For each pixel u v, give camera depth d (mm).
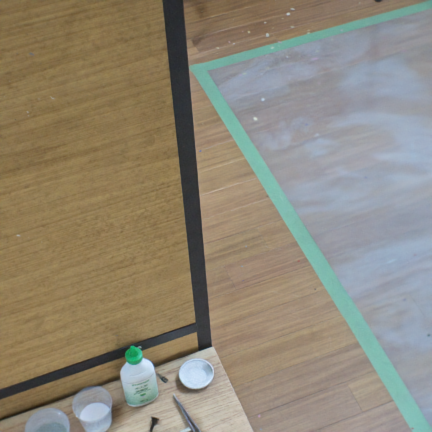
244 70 3333
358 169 2952
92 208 1266
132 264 1380
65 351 1467
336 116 3136
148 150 1230
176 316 1514
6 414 1525
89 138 1176
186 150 1255
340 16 3541
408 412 2331
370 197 2863
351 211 2825
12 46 1038
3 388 1471
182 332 1547
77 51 1076
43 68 1075
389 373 2414
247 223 2809
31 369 1466
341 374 2419
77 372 1513
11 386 1473
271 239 2760
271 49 3413
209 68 3349
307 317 2553
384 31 3462
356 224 2787
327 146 3033
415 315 2541
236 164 2993
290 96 3220
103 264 1355
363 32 3463
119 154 1215
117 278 1390
